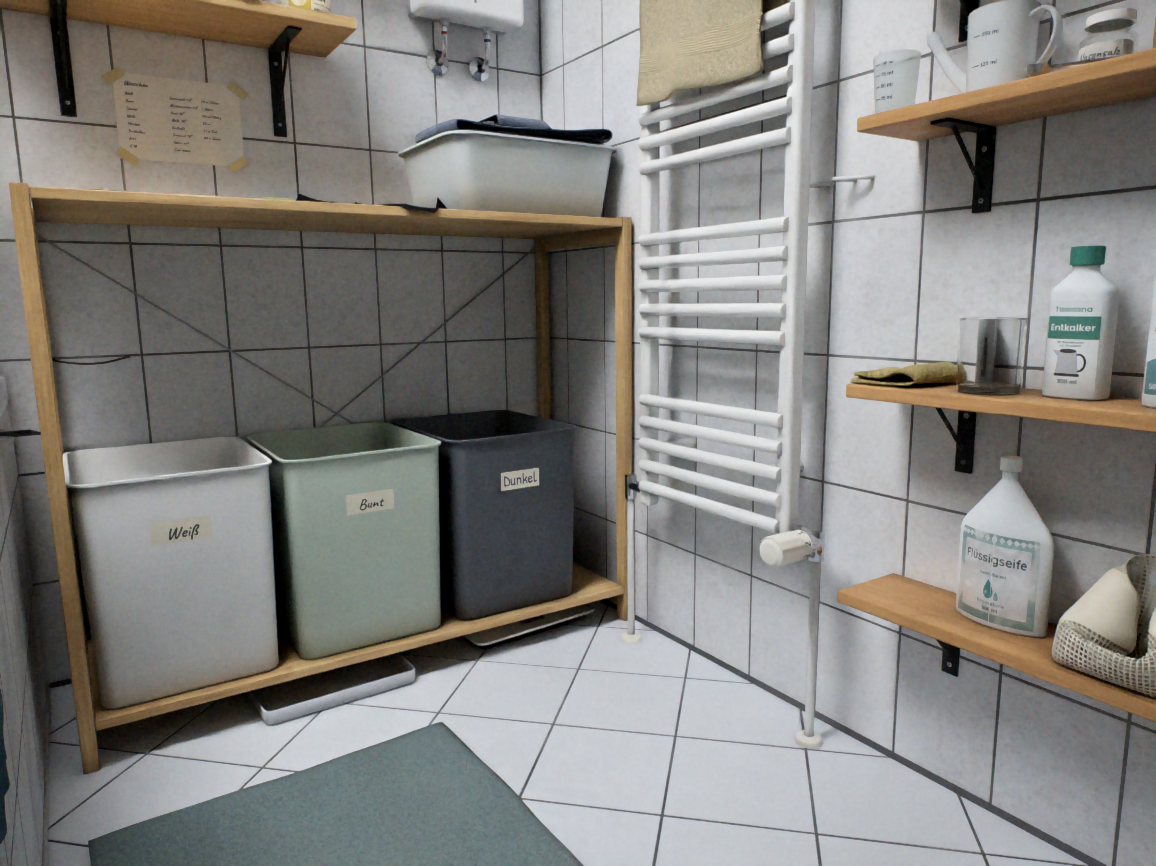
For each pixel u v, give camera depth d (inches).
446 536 61.03
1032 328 38.52
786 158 45.72
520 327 75.37
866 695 49.12
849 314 47.33
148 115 56.67
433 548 58.24
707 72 48.65
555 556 64.33
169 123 57.44
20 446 55.12
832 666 51.17
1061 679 34.07
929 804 43.33
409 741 49.35
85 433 57.14
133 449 57.99
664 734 50.69
